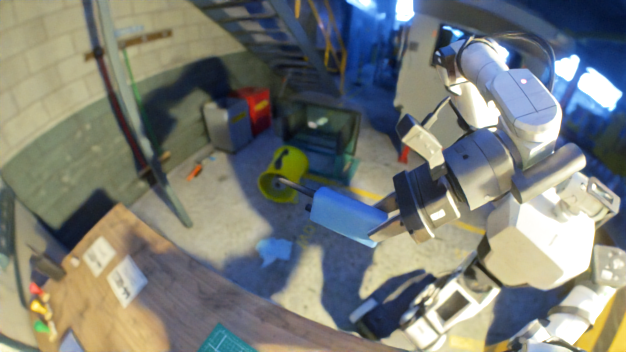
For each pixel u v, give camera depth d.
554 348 0.123
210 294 0.424
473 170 0.199
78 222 1.005
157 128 1.672
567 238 0.287
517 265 0.397
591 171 1.846
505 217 0.393
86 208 1.077
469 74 0.273
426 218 0.236
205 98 2.164
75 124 0.808
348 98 4.369
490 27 1.150
